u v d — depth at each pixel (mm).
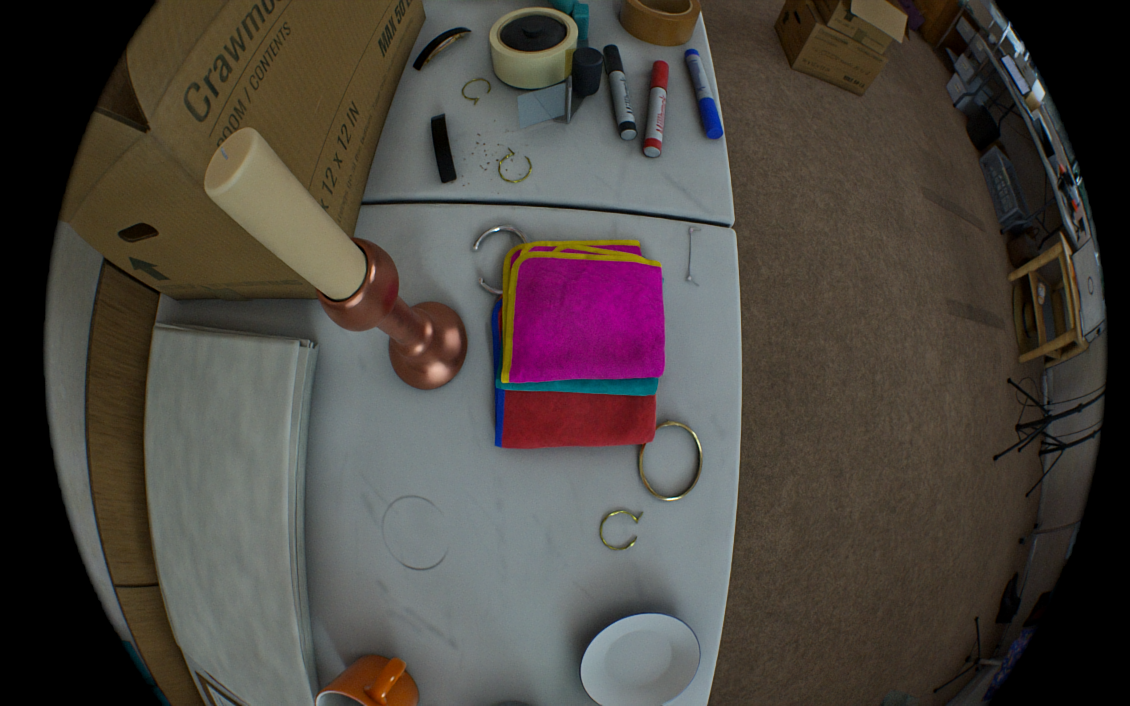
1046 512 957
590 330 360
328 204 340
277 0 167
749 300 1197
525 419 360
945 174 1400
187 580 286
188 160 144
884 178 1337
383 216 409
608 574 355
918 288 1250
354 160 375
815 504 1092
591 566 356
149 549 324
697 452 378
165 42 69
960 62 1430
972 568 1037
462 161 424
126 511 286
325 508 351
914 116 1461
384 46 375
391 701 259
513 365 358
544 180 422
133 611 196
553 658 336
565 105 440
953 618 989
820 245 1248
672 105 450
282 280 327
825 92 1406
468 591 346
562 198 420
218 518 310
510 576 351
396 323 277
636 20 445
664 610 349
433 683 322
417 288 396
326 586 335
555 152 429
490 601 345
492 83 446
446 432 372
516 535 358
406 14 404
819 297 1212
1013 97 815
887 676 953
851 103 1411
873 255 1259
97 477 219
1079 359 799
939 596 1019
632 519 365
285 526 318
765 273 1216
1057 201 686
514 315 369
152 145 109
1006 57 755
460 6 478
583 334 359
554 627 343
